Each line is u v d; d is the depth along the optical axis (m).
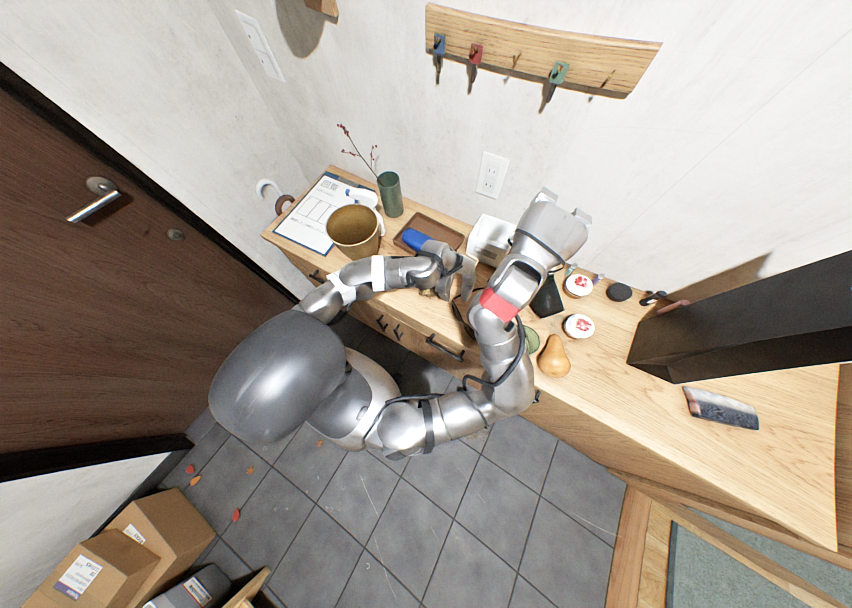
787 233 0.525
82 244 0.849
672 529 1.230
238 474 1.397
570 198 0.647
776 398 0.650
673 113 0.460
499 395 0.389
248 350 0.265
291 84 0.838
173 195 0.879
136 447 1.246
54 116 0.682
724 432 0.626
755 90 0.413
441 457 1.365
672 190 0.541
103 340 0.999
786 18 0.368
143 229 0.935
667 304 0.746
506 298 0.327
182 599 1.094
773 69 0.396
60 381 0.971
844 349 0.421
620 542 1.221
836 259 0.432
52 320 0.882
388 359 1.582
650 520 1.246
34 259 0.801
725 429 0.629
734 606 1.152
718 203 0.528
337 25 0.626
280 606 1.204
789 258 0.556
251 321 1.487
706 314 0.556
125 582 1.042
